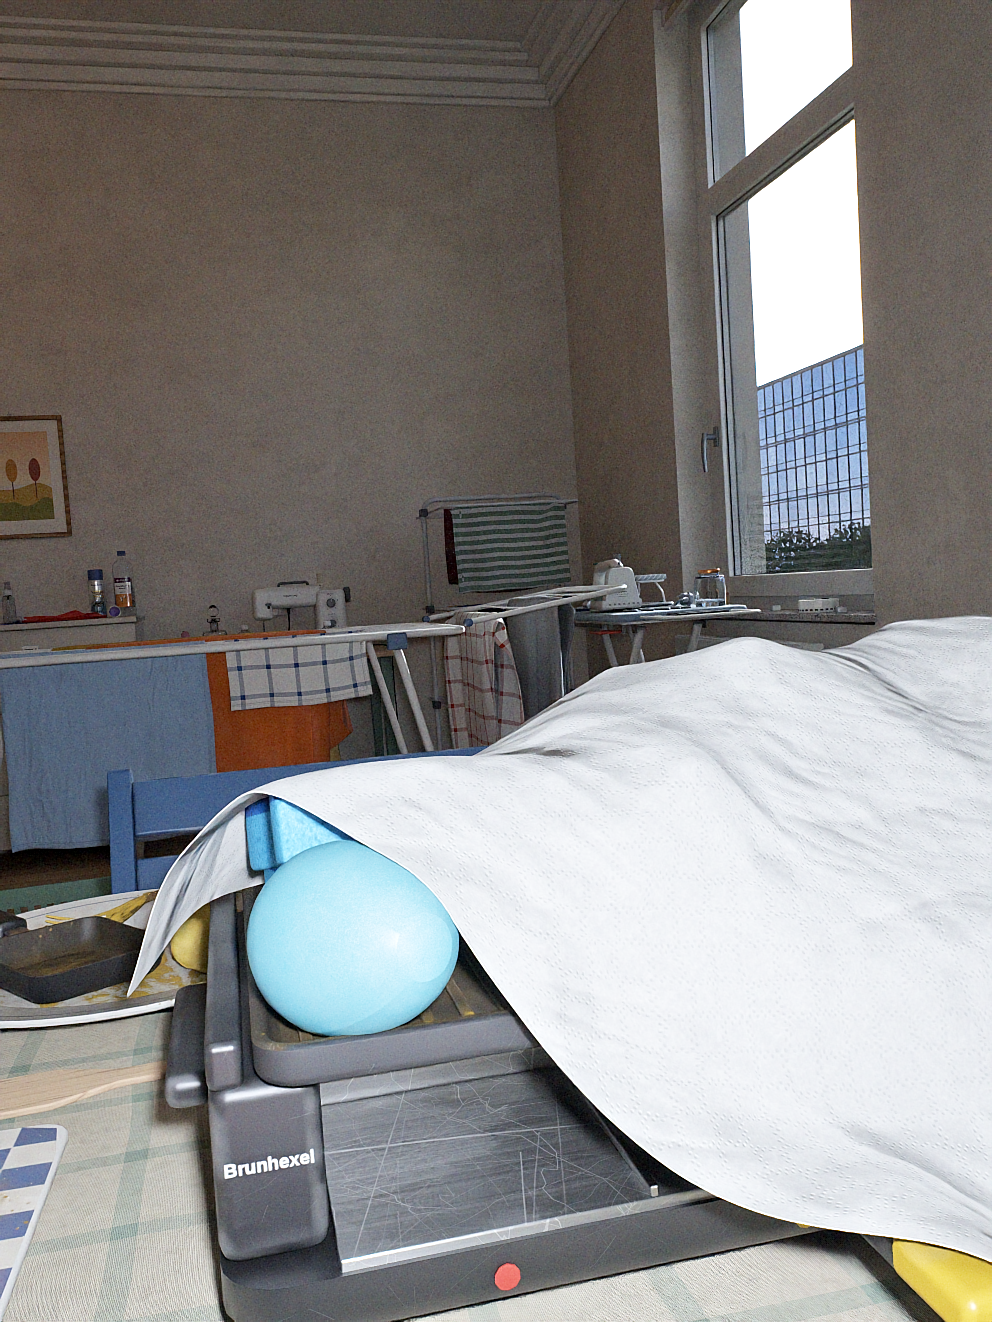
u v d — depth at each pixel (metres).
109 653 2.196
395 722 2.845
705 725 0.435
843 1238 0.394
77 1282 0.399
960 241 2.544
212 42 4.742
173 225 4.881
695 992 0.358
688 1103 0.336
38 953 0.724
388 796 0.371
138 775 2.343
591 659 5.334
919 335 2.712
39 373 4.786
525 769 0.398
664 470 4.294
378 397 5.112
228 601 5.002
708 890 0.375
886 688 0.493
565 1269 0.352
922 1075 0.362
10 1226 0.429
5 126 4.715
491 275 5.205
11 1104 0.538
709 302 4.063
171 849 4.672
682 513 4.193
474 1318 0.364
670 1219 0.359
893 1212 0.300
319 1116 0.350
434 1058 0.342
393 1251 0.342
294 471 5.042
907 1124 0.352
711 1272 0.380
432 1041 0.341
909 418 2.775
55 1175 0.475
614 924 0.364
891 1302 0.359
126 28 4.632
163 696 2.341
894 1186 0.315
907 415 2.782
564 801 0.387
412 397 5.147
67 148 4.772
